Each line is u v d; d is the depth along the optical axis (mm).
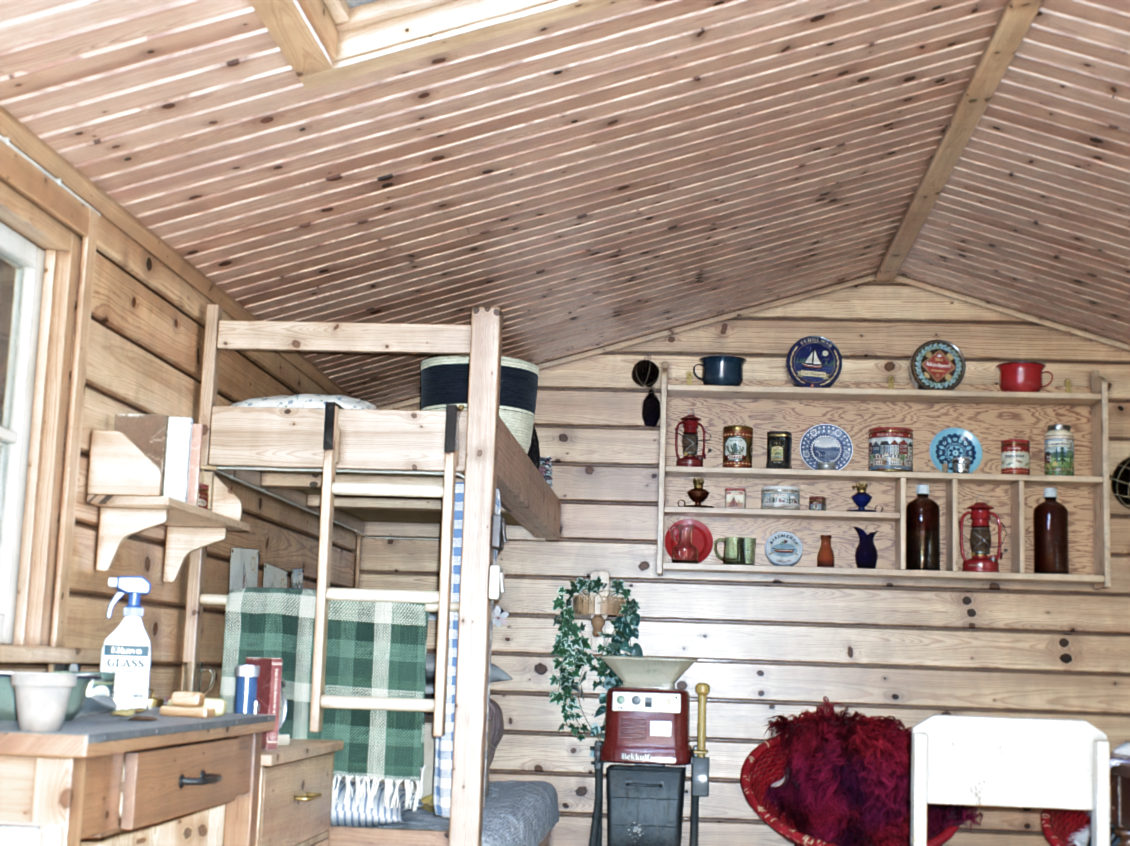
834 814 5369
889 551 5814
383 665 3821
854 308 5963
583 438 5964
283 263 4050
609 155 3879
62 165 3069
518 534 5879
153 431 3357
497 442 3916
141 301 3570
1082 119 4076
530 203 4087
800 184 4551
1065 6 3524
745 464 5772
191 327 3932
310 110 3153
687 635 5829
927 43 3683
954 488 5682
